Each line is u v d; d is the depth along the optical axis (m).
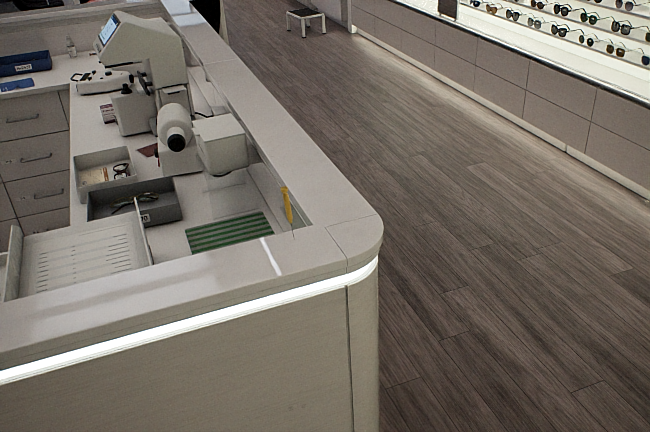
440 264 2.832
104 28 1.966
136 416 1.050
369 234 1.091
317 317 1.092
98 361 0.964
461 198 3.345
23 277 1.173
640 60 3.131
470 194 3.377
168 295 0.971
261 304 1.043
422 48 5.056
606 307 2.512
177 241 1.496
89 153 1.855
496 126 4.157
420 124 4.259
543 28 3.754
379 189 3.485
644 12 3.034
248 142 1.685
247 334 1.050
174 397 1.060
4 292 1.035
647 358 2.257
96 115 2.281
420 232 3.075
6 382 0.923
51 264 1.206
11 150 2.704
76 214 1.641
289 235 1.103
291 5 7.803
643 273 2.691
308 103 4.737
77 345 0.927
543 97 3.736
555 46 3.862
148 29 1.882
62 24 2.982
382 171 3.676
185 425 1.104
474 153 3.817
